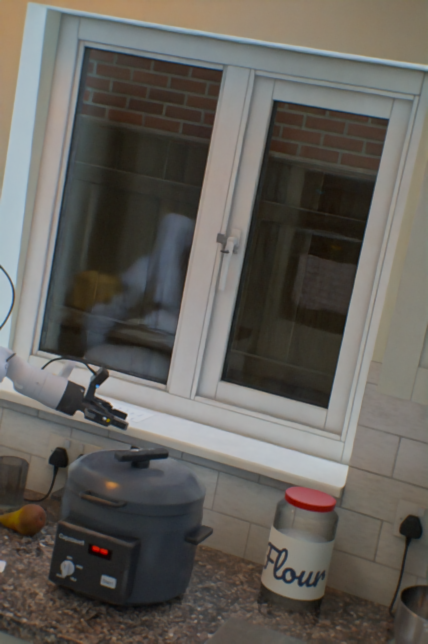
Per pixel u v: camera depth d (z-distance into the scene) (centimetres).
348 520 253.4
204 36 270.0
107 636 213.9
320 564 238.5
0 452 284.9
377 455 249.3
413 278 210.6
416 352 211.9
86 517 223.6
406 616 204.8
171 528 224.4
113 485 223.0
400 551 249.8
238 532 263.5
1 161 276.8
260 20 249.4
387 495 249.5
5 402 282.9
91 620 219.2
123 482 223.7
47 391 250.5
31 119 282.7
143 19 259.4
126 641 213.4
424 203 208.5
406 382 213.2
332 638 231.0
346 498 253.0
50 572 225.2
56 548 224.0
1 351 251.2
